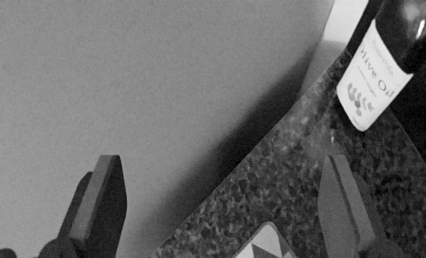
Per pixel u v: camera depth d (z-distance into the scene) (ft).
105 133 0.720
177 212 1.766
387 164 1.344
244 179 1.334
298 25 1.221
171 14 0.619
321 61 1.776
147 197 1.231
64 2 0.406
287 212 1.297
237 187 1.325
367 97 1.128
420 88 1.154
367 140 1.374
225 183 1.330
